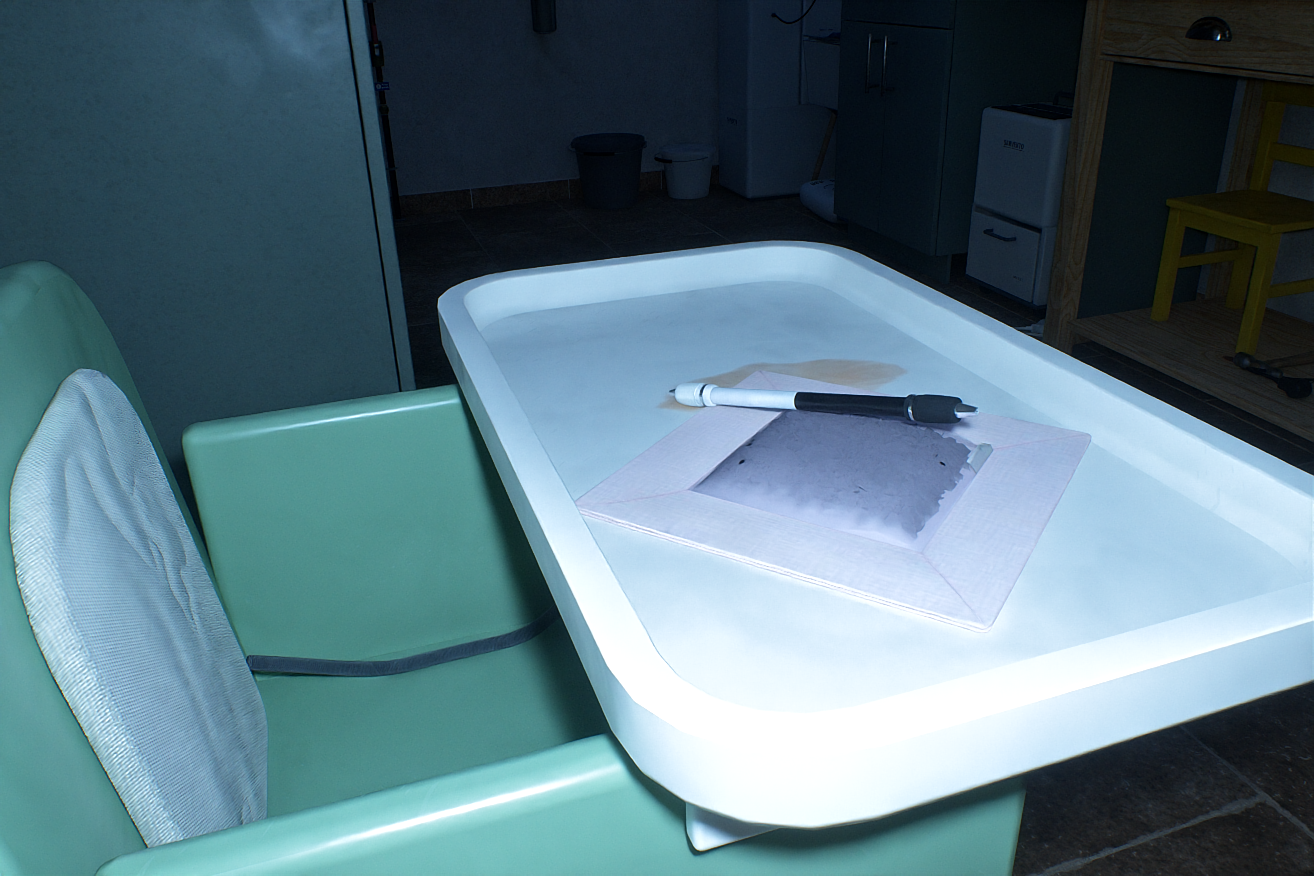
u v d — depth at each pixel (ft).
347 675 1.789
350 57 3.471
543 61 13.150
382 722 1.724
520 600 1.948
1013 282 8.892
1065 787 3.922
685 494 1.234
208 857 0.842
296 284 3.705
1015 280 8.861
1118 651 0.841
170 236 3.504
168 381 3.690
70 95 3.244
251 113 3.438
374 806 0.888
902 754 0.767
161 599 1.257
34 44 3.159
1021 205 8.626
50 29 3.157
